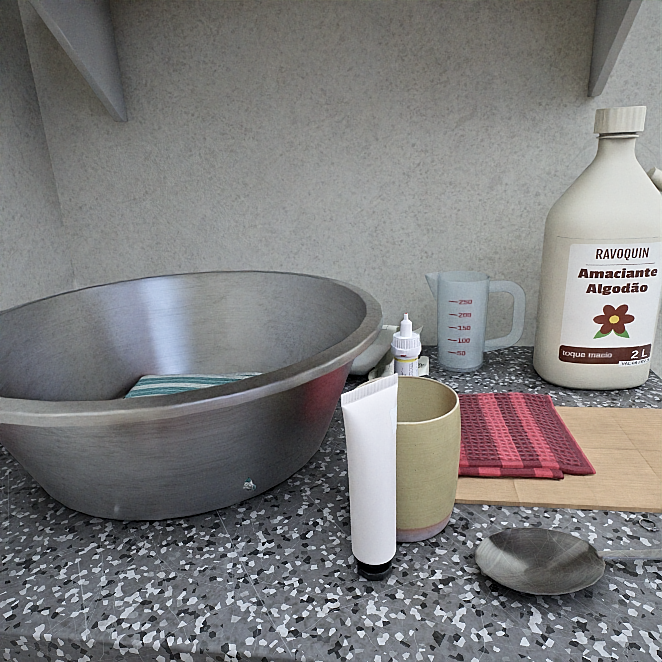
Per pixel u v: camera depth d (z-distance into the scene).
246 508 0.435
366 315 0.482
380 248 0.733
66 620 0.337
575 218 0.556
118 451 0.363
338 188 0.714
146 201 0.755
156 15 0.672
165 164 0.733
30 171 0.713
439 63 0.648
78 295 0.620
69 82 0.714
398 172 0.697
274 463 0.434
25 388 0.533
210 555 0.386
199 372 0.680
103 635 0.325
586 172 0.572
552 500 0.421
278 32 0.660
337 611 0.334
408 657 0.302
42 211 0.736
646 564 0.360
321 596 0.346
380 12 0.638
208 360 0.682
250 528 0.411
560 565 0.358
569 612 0.326
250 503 0.441
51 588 0.362
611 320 0.576
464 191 0.694
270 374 0.364
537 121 0.655
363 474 0.325
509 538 0.374
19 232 0.693
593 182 0.556
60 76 0.712
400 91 0.664
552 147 0.663
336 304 0.596
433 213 0.708
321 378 0.414
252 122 0.700
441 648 0.307
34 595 0.357
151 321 0.667
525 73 0.640
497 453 0.469
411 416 0.434
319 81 0.673
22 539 0.410
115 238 0.779
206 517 0.426
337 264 0.749
